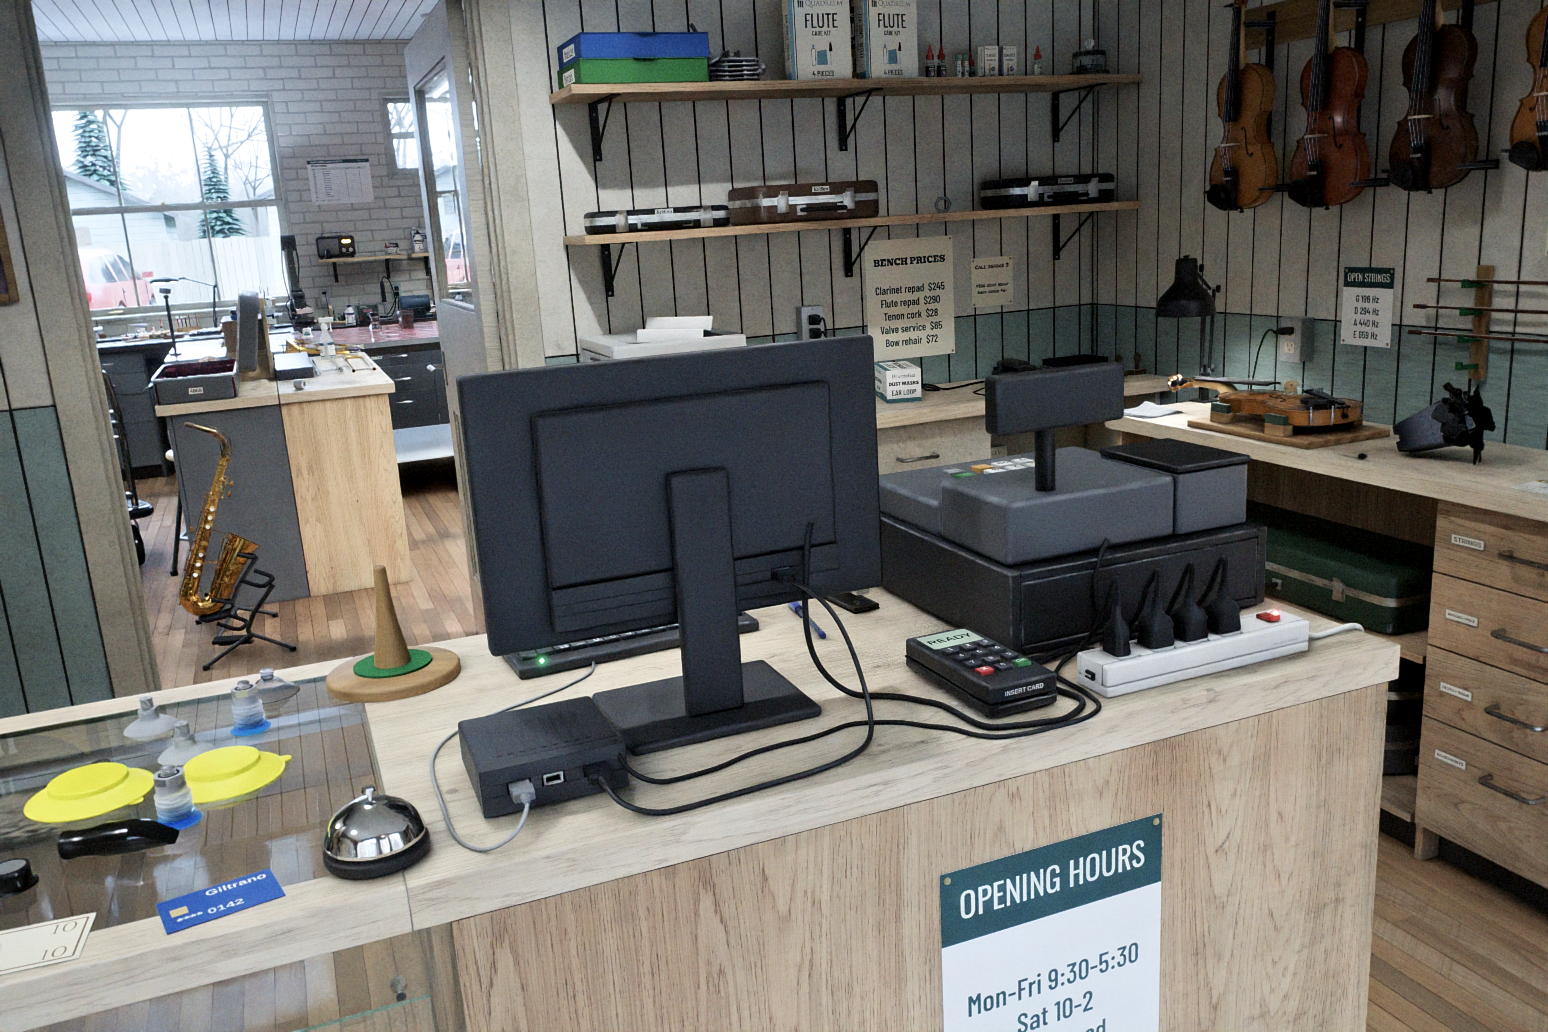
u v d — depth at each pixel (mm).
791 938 1115
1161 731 1235
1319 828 1352
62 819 1112
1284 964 1375
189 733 1242
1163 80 3561
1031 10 3721
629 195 3371
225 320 5484
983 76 3452
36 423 2943
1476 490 2358
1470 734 2486
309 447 5043
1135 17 3632
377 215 8903
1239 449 2931
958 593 1452
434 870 989
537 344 3342
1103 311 3971
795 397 1218
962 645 1305
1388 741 2808
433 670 1400
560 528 1154
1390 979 2285
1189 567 1280
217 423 4894
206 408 4854
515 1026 1027
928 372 3837
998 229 3829
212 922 932
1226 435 2985
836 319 3681
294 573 5121
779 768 1133
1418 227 2850
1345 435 2813
